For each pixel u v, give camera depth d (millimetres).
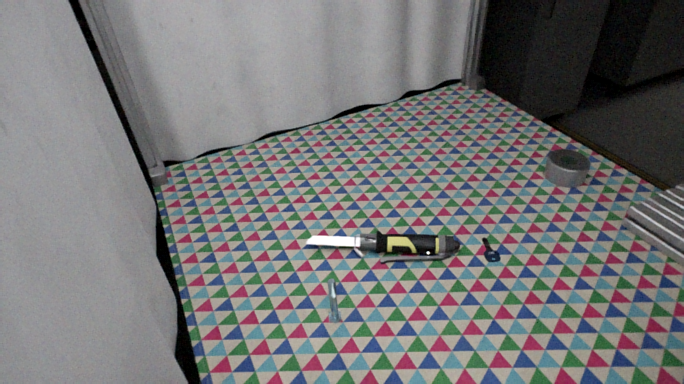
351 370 551
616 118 2607
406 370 547
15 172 237
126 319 351
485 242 703
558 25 2112
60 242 271
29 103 268
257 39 873
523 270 659
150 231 722
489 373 539
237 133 947
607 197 774
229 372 557
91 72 615
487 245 698
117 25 757
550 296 621
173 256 718
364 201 799
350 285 653
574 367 540
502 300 620
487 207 769
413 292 638
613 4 2598
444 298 627
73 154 390
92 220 322
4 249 209
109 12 743
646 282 631
